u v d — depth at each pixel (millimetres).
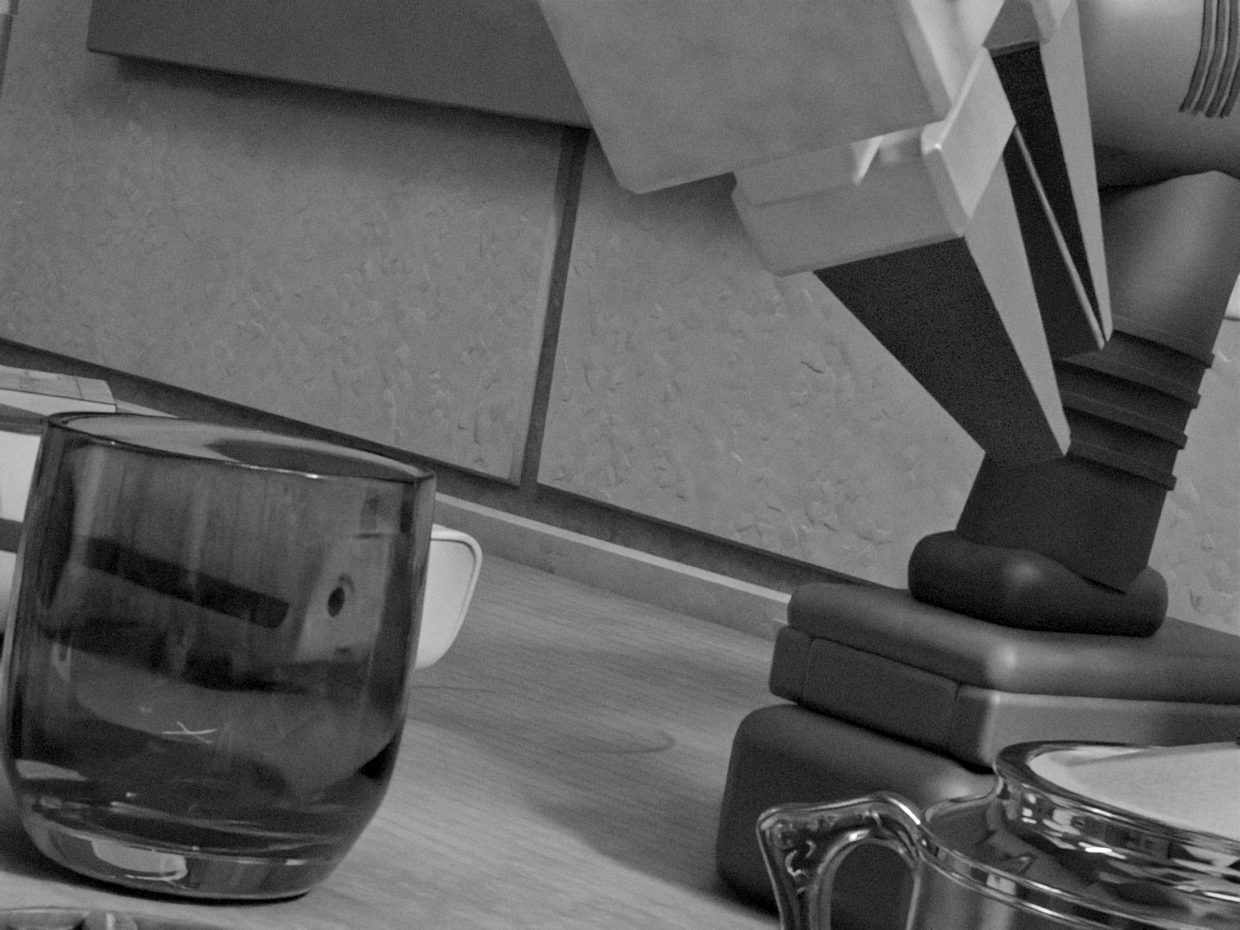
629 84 366
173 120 1543
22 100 1641
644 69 365
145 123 1560
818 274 390
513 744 934
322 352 1448
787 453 1235
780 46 359
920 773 734
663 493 1283
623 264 1308
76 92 1605
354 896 724
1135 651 756
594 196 1324
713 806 890
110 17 1557
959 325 394
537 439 1345
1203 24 741
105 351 1572
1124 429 764
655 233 1296
